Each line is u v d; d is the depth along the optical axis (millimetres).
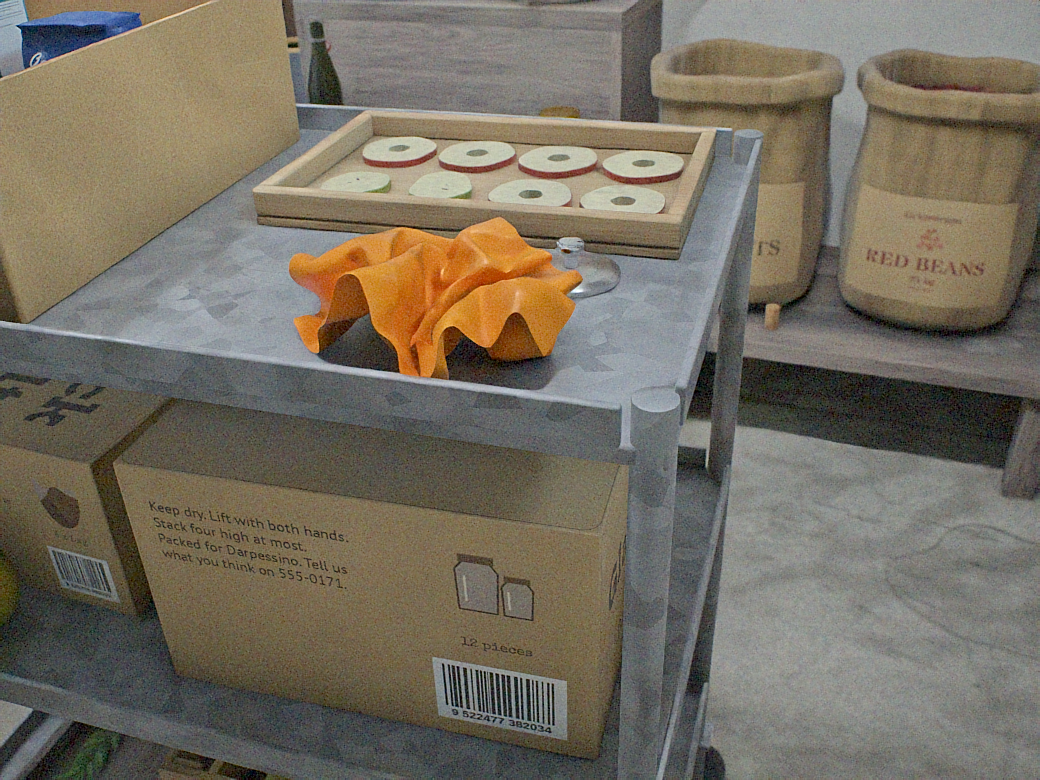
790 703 1441
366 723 785
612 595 722
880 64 1773
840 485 1880
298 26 2003
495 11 1849
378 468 702
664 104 1798
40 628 885
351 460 712
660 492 512
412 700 767
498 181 824
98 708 780
